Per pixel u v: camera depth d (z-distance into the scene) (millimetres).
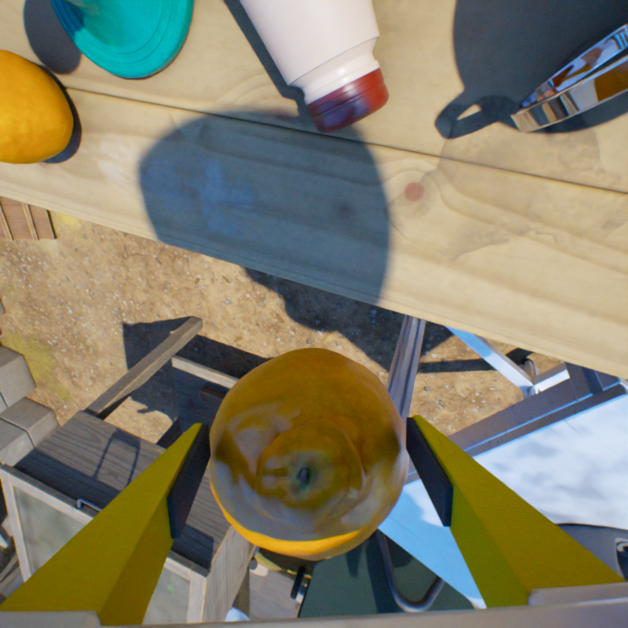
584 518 386
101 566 64
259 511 97
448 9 166
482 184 196
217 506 944
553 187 185
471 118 183
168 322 1692
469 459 92
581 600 53
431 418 1424
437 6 167
